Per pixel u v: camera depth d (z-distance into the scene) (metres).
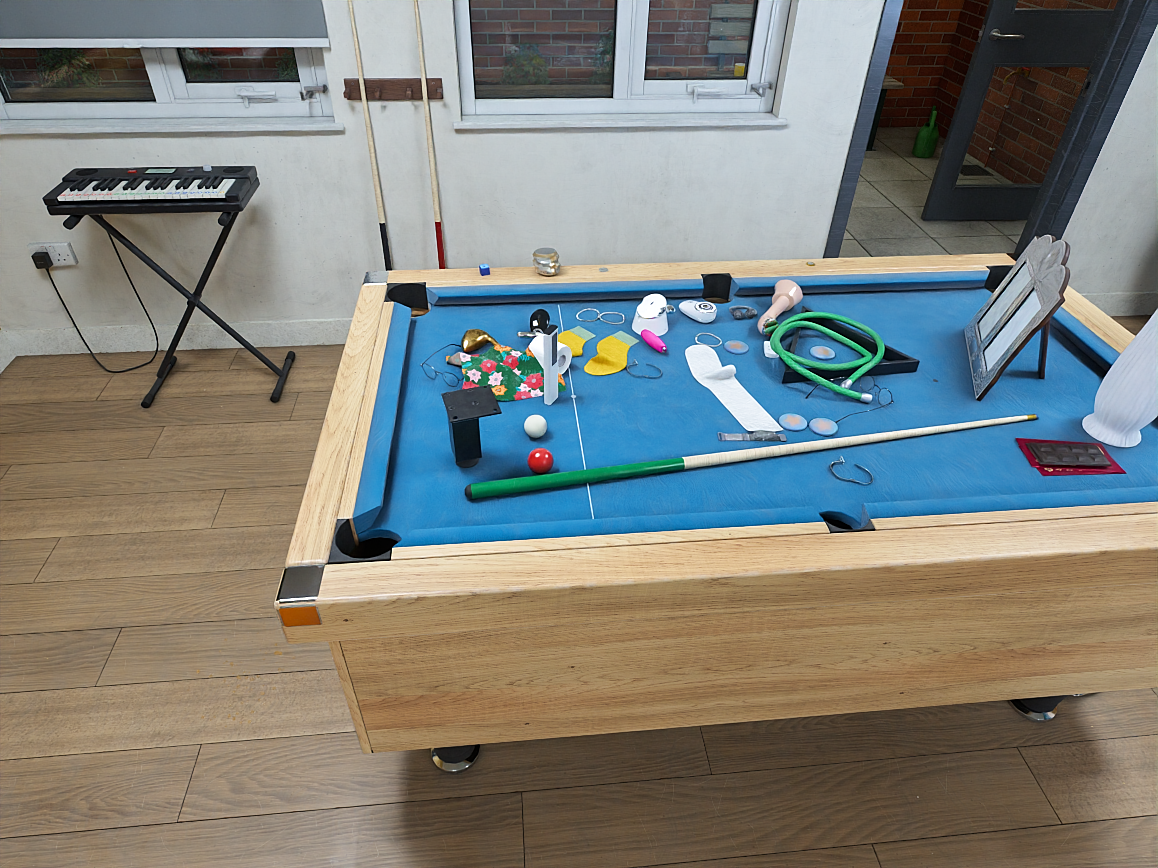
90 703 1.875
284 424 2.781
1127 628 1.513
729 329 1.855
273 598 2.144
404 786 1.724
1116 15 2.830
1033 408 1.613
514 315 1.891
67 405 2.850
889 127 5.907
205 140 2.675
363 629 1.167
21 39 2.407
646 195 2.964
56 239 2.842
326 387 2.973
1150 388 1.423
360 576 1.159
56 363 3.074
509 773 1.753
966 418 1.580
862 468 1.440
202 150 2.695
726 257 3.169
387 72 2.595
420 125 2.715
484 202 2.917
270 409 2.852
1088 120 2.988
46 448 2.649
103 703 1.876
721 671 1.465
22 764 1.749
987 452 1.492
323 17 2.459
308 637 1.166
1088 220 3.229
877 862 1.613
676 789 1.730
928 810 1.702
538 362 1.656
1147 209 3.224
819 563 1.196
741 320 1.891
